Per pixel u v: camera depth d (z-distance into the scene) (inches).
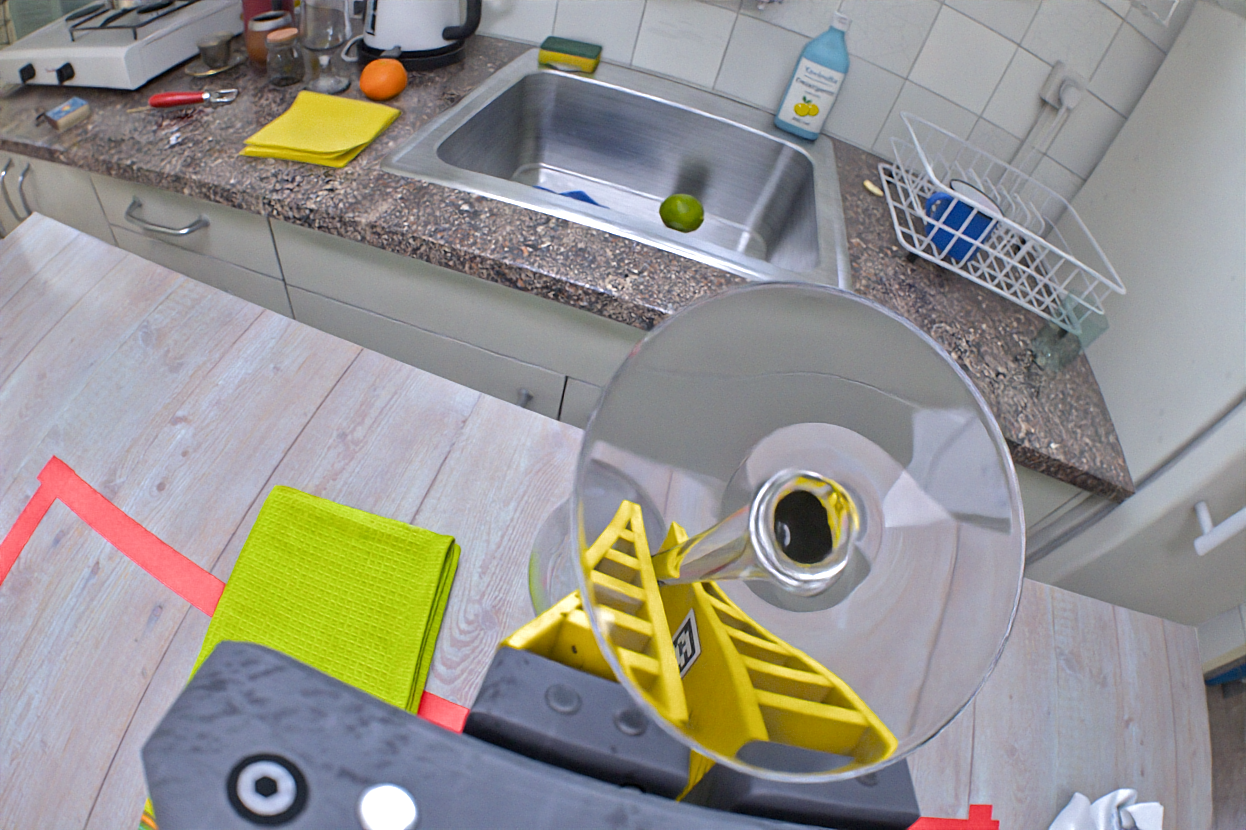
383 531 13.71
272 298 26.74
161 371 15.47
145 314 16.65
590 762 2.41
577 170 36.06
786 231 31.72
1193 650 16.62
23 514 10.93
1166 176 21.33
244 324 17.49
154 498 12.93
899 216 29.12
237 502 13.70
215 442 14.59
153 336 16.19
